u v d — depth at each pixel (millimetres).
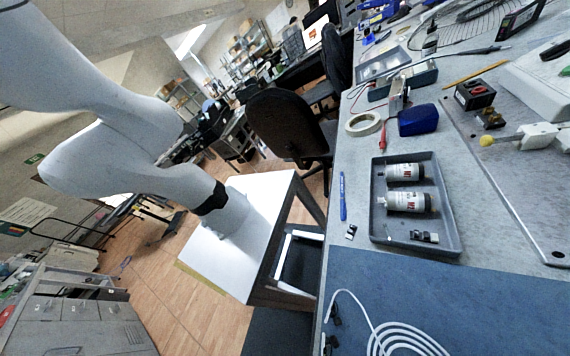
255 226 430
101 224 2092
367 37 1094
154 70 3936
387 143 387
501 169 233
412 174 276
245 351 916
